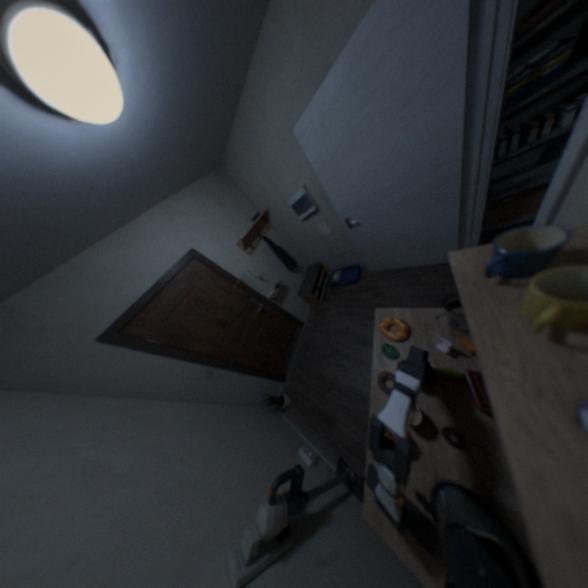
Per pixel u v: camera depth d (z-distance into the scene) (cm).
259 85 110.0
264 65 101.3
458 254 41.8
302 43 89.3
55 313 88.3
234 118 132.2
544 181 101.4
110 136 65.6
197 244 148.9
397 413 37.3
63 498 48.3
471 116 78.8
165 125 83.4
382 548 73.0
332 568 58.0
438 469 46.6
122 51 51.0
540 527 17.9
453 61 66.7
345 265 252.4
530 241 29.9
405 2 60.7
